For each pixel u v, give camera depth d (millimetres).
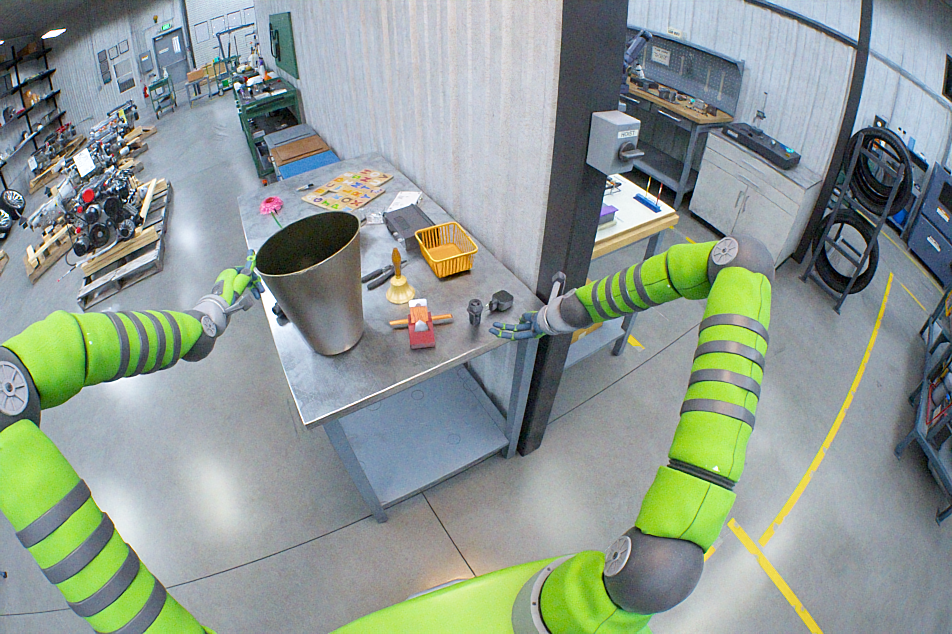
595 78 699
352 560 1463
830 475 1475
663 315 2376
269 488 1675
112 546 212
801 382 1937
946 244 2344
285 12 2648
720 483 357
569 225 960
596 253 1389
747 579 1227
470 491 1687
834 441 1613
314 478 1724
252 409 1974
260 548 1466
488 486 1701
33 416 194
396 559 1473
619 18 621
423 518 1603
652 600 329
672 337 2250
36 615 834
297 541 1507
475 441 1663
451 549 1505
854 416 1693
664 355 2160
